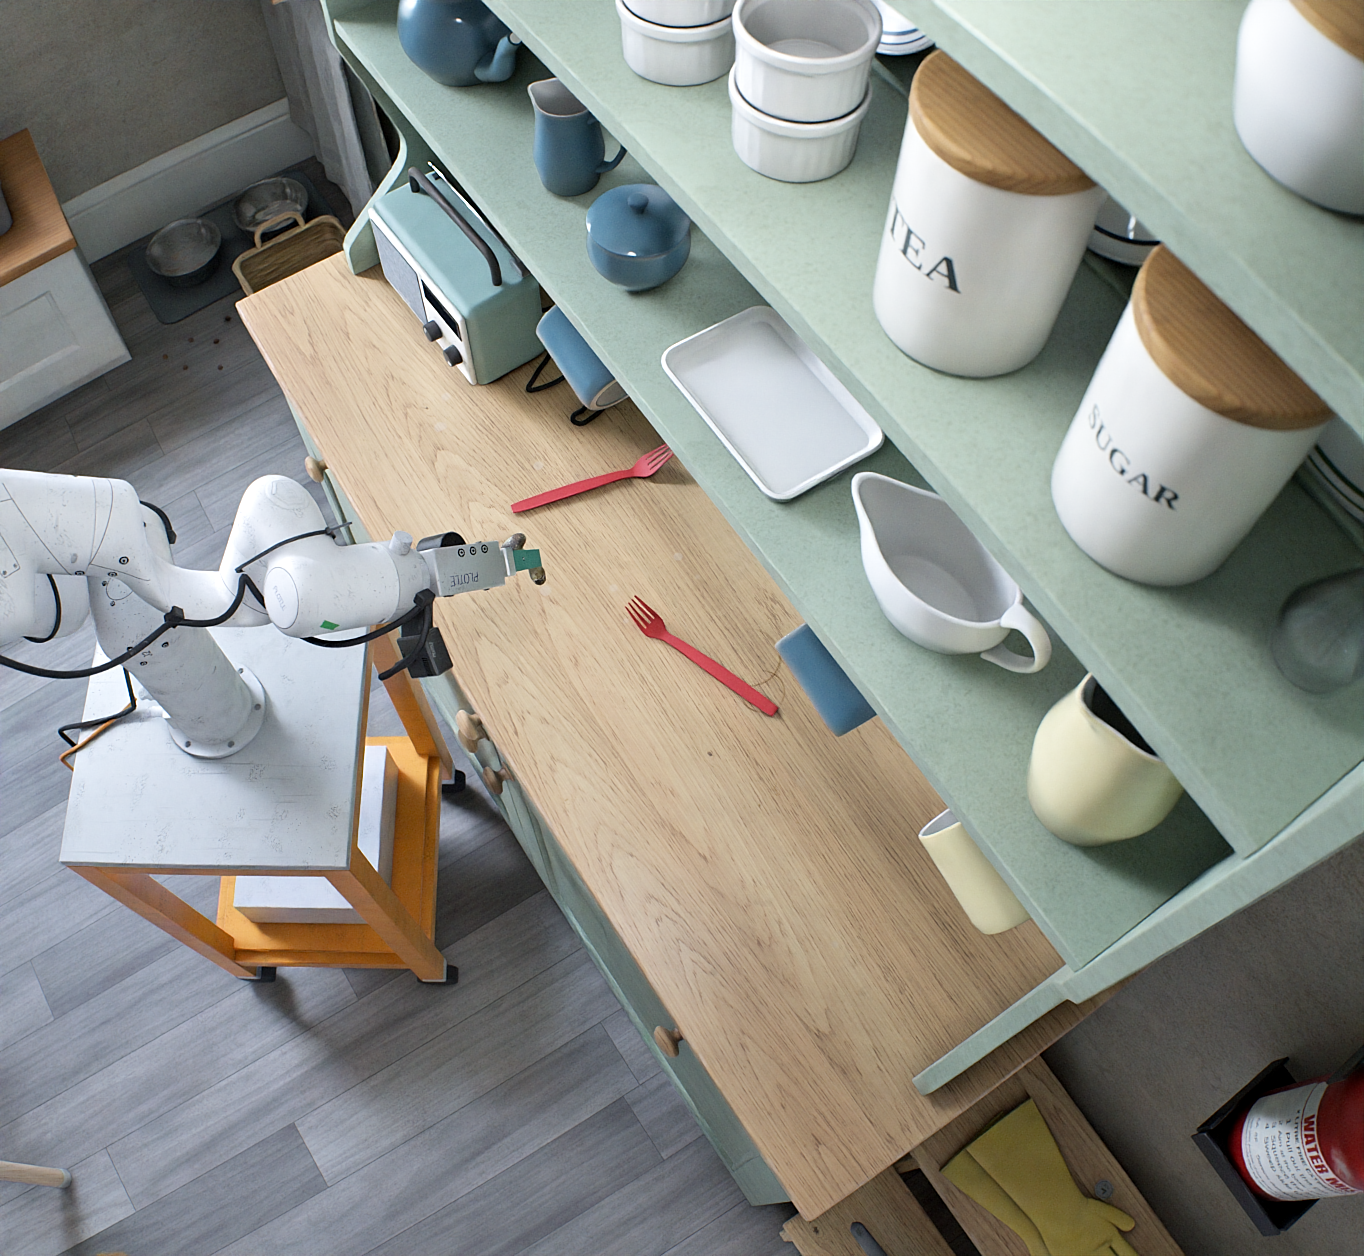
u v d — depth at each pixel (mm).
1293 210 413
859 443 996
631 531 1429
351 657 1473
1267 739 588
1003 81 455
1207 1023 1228
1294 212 413
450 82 1187
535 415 1503
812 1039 1174
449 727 2157
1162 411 522
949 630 849
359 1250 1845
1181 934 660
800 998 1192
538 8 838
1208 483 538
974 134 557
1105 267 721
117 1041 1984
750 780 1294
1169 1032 1318
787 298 711
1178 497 554
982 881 932
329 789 1397
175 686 1266
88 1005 2010
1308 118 379
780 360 1033
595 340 1050
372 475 1461
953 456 661
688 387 1019
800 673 1025
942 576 935
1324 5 352
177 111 2627
